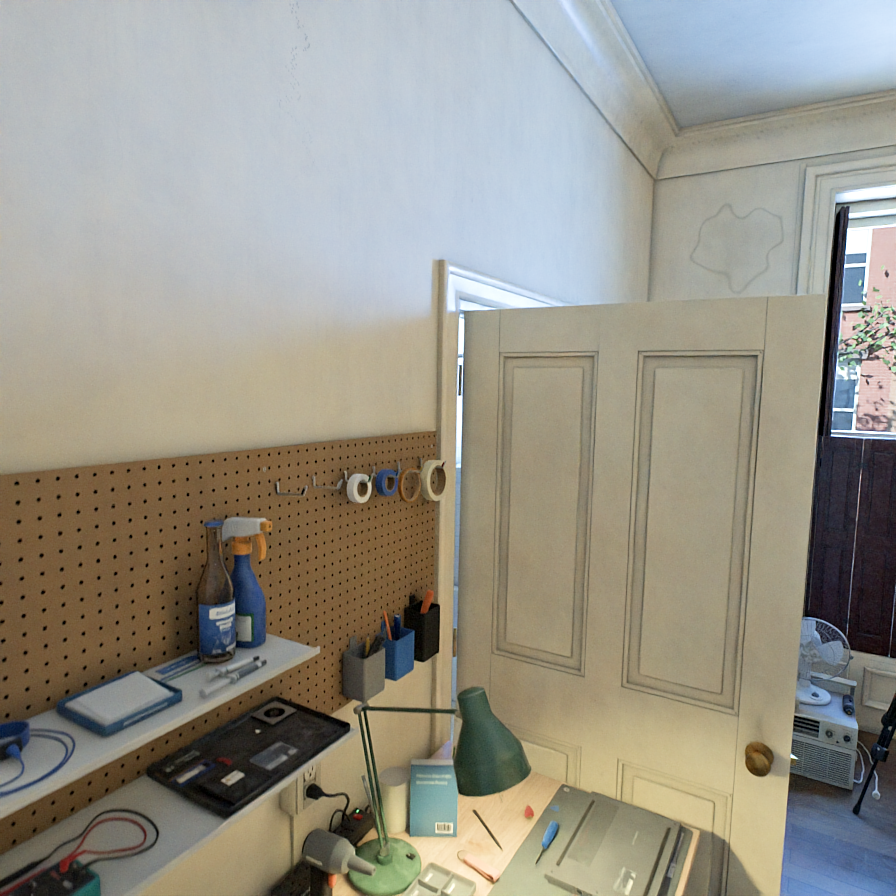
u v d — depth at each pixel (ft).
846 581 11.148
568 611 5.621
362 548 4.740
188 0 3.271
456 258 5.767
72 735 2.644
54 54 2.739
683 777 5.207
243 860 4.016
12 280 2.659
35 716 2.786
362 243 4.607
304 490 3.809
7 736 2.618
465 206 5.842
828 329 10.896
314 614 4.328
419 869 4.371
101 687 2.965
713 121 10.588
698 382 4.926
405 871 4.337
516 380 5.697
